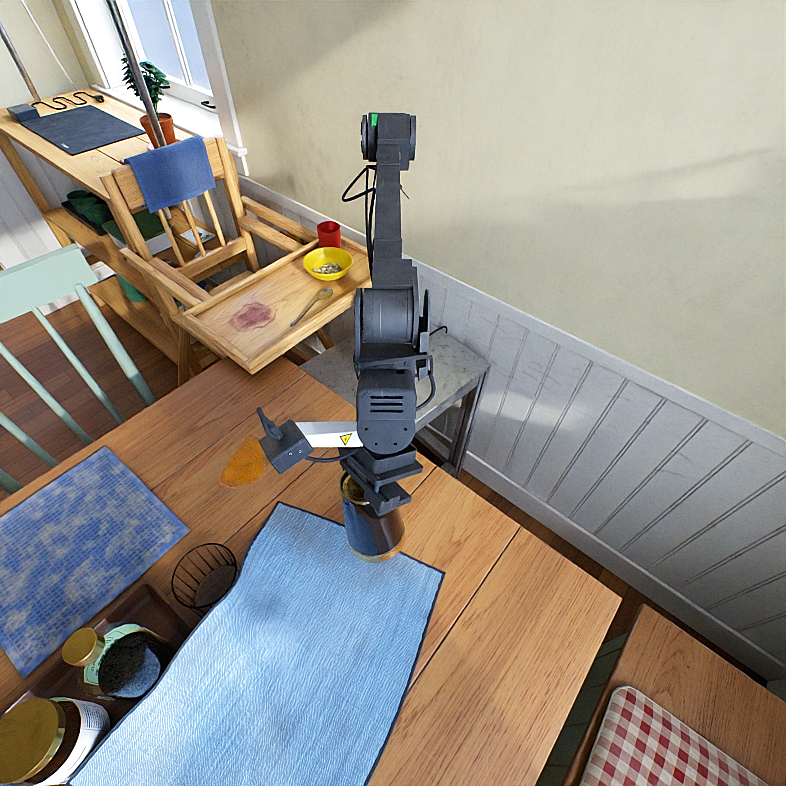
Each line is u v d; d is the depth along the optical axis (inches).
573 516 53.94
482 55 30.32
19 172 66.93
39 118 60.17
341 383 42.18
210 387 35.04
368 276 42.75
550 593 25.27
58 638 23.33
